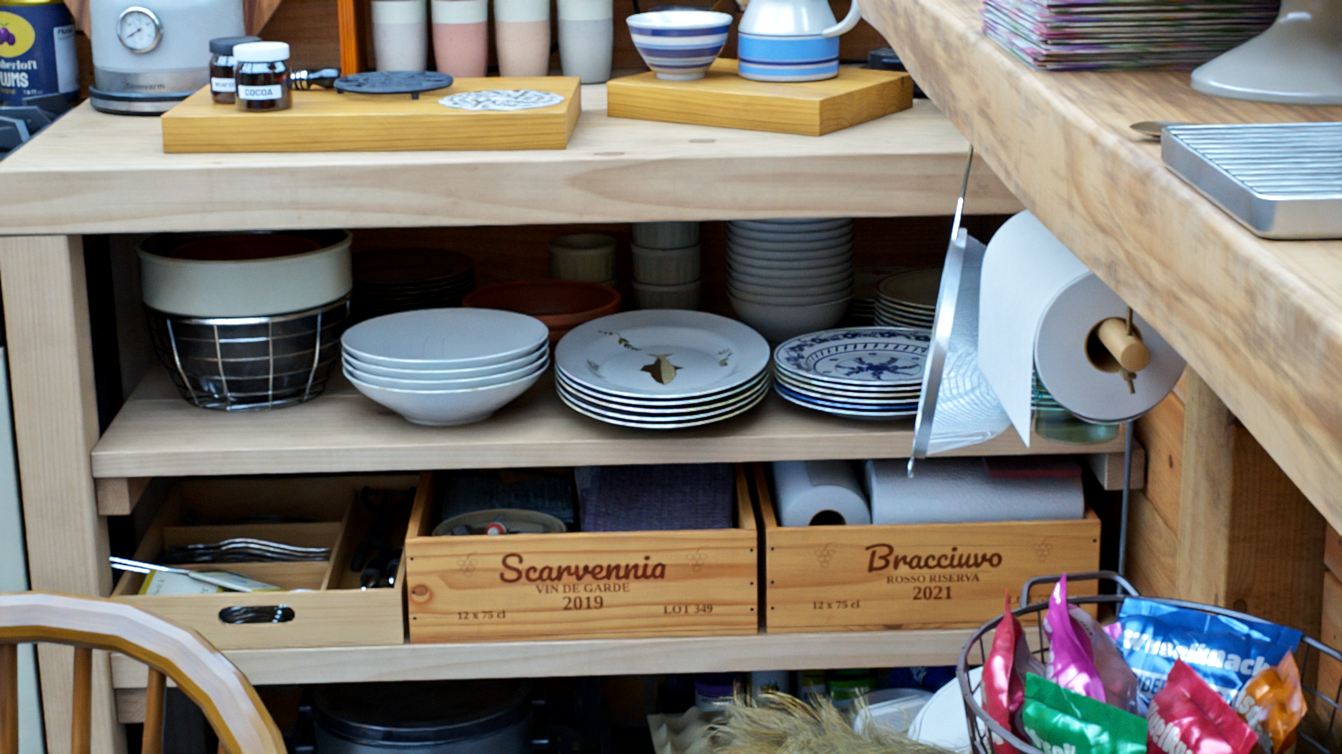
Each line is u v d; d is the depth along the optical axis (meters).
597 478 2.548
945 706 2.076
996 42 1.299
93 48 2.576
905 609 2.440
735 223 2.659
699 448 2.368
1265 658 1.567
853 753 1.648
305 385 2.487
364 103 2.366
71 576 2.368
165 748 2.970
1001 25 1.279
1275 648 1.572
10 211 2.256
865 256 2.955
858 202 2.285
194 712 2.958
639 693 3.115
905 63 1.646
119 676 2.421
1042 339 1.596
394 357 2.482
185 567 2.533
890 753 1.669
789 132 2.376
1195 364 0.865
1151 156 0.950
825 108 2.360
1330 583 1.810
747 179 2.274
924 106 2.537
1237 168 0.843
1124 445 2.384
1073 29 1.175
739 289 2.675
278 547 2.668
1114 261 0.987
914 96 2.610
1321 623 1.837
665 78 2.492
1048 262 1.652
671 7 2.759
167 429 2.420
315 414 2.465
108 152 2.328
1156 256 0.917
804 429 2.387
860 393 2.370
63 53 2.742
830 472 2.482
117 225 2.264
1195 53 1.185
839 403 2.384
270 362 2.459
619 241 2.938
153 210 2.261
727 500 2.535
